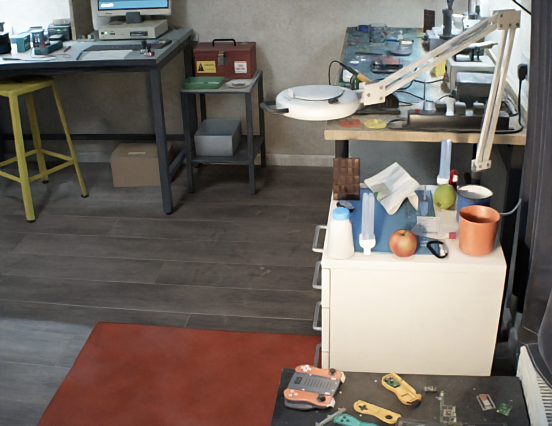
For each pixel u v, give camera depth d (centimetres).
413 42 322.4
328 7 358.4
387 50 308.6
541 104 163.1
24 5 379.7
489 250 159.7
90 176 394.6
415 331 166.6
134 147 384.7
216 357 242.4
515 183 216.8
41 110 406.0
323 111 151.3
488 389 155.0
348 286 163.8
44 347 250.2
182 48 356.2
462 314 162.8
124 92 394.1
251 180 360.5
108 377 233.5
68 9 377.5
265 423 211.6
